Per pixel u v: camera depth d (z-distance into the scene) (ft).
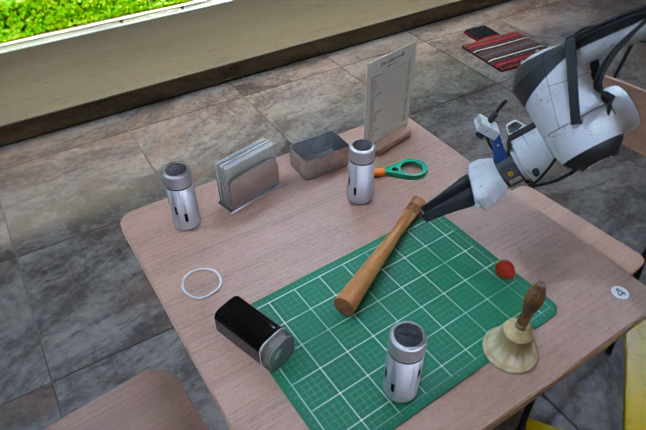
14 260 6.672
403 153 4.059
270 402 2.600
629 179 7.747
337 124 8.828
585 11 12.076
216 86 9.751
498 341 2.721
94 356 5.667
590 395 5.310
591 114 2.512
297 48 10.217
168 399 3.692
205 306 3.023
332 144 4.070
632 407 3.039
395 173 3.823
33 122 8.447
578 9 12.159
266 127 8.777
